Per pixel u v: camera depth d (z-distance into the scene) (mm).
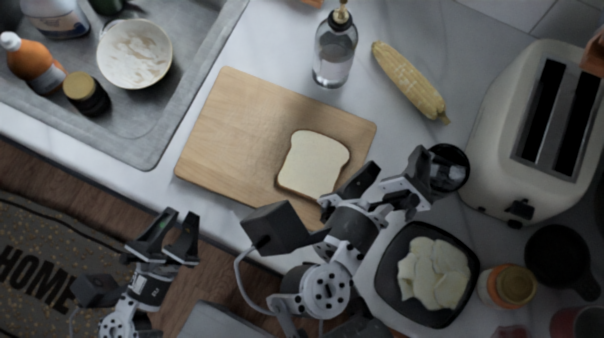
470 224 1088
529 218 928
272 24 1171
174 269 946
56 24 1267
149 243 878
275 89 1118
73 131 1106
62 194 1998
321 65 1047
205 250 1967
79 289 945
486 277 1011
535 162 923
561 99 945
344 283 637
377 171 785
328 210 767
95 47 1332
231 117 1103
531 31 1168
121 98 1306
